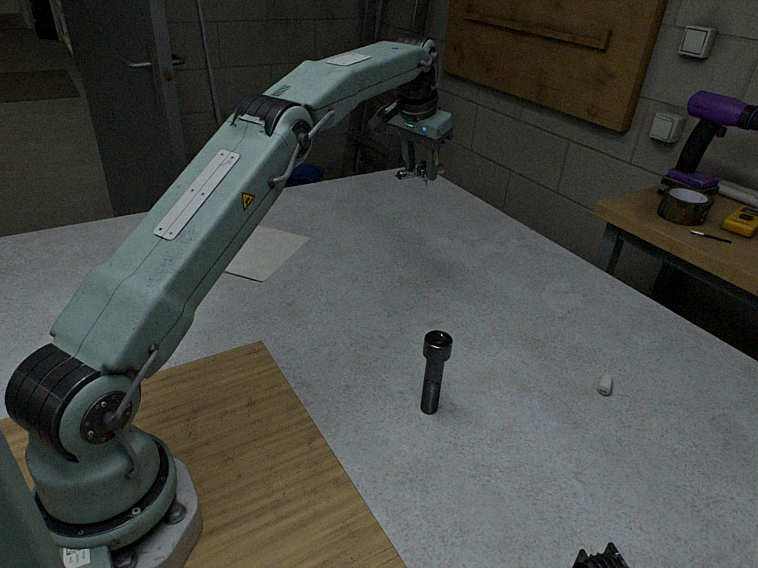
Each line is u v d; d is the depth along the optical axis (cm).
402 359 92.4
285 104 58.5
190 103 260.1
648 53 157.3
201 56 252.5
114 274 51.2
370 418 80.8
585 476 73.9
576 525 67.6
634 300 111.6
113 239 121.9
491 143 224.6
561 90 183.1
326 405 82.6
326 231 130.3
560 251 127.7
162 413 77.7
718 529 68.1
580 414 83.7
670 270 163.0
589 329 102.3
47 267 110.8
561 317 105.2
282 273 113.4
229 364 87.1
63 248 117.5
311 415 80.7
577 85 177.3
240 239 56.7
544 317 104.9
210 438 74.4
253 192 56.1
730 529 68.2
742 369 94.7
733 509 70.7
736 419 84.4
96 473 49.4
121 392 48.7
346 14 278.7
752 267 109.7
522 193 216.4
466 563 62.8
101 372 47.5
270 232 128.1
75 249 117.4
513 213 223.5
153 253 52.1
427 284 112.7
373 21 266.4
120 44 177.4
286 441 74.6
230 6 248.6
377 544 62.7
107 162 242.3
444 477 72.6
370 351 93.7
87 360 48.0
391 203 145.7
